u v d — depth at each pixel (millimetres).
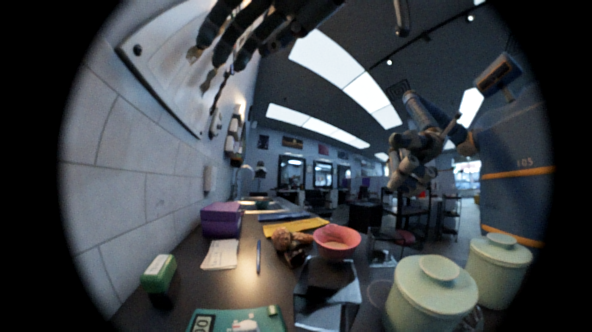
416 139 117
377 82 1383
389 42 651
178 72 88
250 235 314
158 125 93
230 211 280
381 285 113
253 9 52
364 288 118
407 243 677
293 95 1968
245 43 96
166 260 56
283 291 123
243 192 2786
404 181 154
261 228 385
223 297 80
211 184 376
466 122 1134
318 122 3021
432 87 970
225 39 70
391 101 1734
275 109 2412
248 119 1787
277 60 1157
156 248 72
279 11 67
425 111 247
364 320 60
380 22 453
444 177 1330
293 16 77
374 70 1166
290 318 74
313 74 1443
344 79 1475
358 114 2457
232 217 281
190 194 245
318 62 1200
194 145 254
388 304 59
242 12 51
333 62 1175
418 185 135
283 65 1257
